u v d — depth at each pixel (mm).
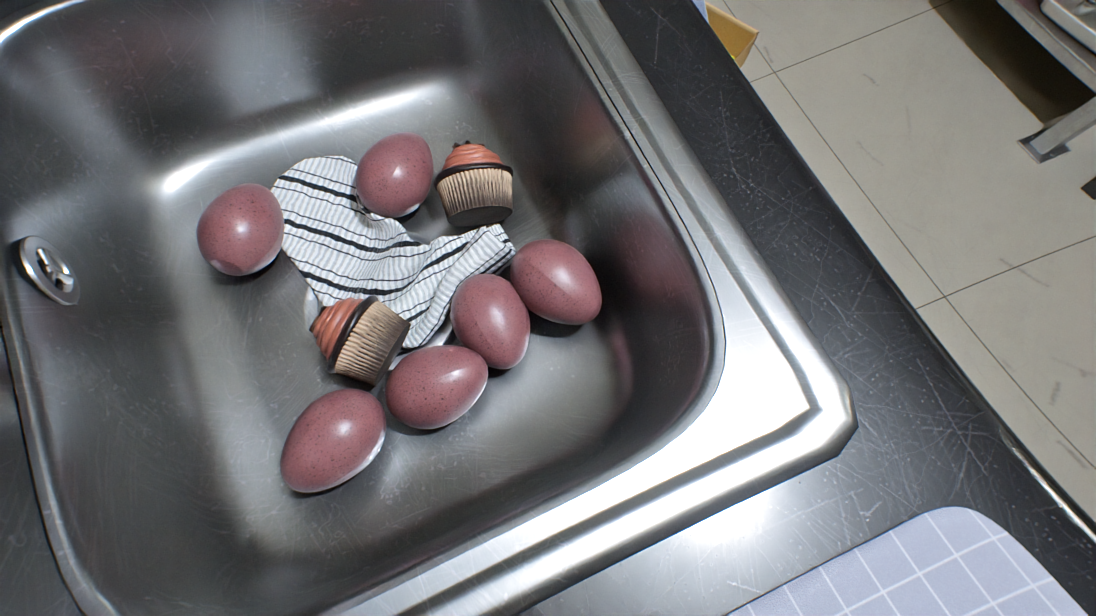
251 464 481
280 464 451
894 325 377
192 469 455
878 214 1383
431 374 455
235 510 461
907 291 1320
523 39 502
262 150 576
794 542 334
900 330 376
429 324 514
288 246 548
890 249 1354
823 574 326
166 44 490
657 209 406
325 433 438
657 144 414
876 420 357
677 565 329
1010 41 1543
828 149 1440
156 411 448
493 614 315
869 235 1365
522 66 524
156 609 331
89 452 368
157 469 419
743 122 427
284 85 557
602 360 512
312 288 540
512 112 576
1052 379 1261
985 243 1361
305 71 554
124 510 371
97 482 363
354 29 540
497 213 536
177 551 390
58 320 396
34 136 451
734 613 319
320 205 564
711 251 389
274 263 548
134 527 370
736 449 347
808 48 1539
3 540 329
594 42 443
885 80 1507
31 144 447
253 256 505
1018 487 347
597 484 339
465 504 464
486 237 500
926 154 1437
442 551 328
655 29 454
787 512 339
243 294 536
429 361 461
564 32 449
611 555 325
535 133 555
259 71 537
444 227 563
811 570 328
